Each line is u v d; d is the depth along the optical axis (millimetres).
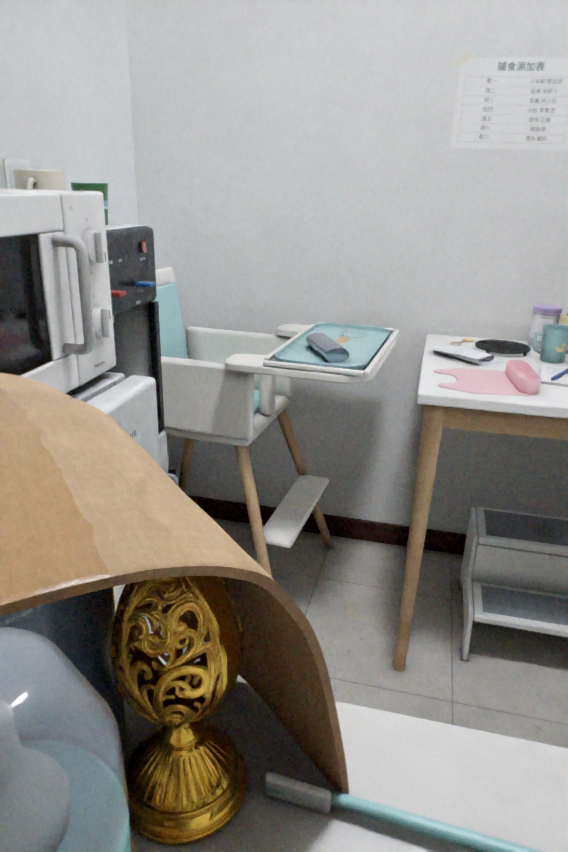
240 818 281
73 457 229
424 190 1694
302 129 1715
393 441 1967
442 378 1373
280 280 1876
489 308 1759
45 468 219
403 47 1590
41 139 1427
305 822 280
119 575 176
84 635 251
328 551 2033
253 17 1649
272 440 2069
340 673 1524
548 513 1925
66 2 1462
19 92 1338
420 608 1768
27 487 207
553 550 1586
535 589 1631
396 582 1883
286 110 1708
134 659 281
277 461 2091
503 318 1759
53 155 1476
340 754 274
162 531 200
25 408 265
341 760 276
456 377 1373
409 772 305
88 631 253
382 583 1876
